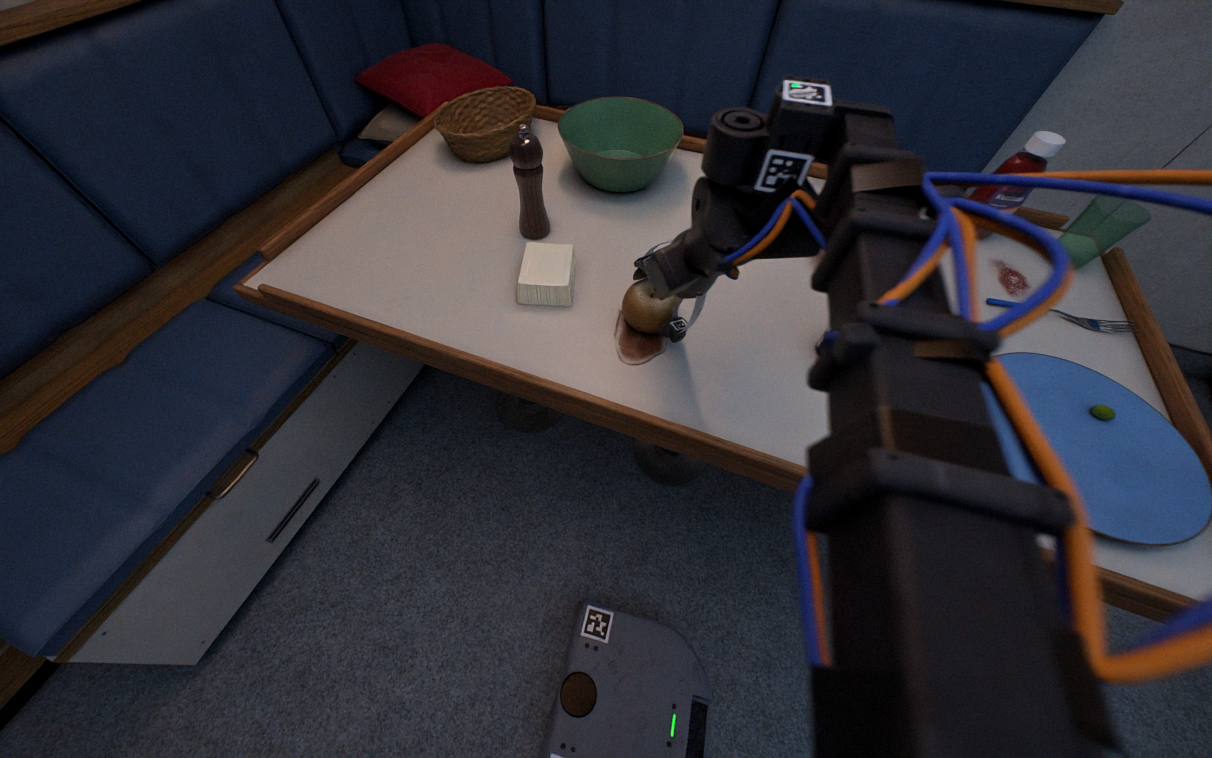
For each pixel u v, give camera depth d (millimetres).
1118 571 480
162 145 988
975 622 118
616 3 1271
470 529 1211
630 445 1367
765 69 1271
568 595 1122
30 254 852
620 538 1205
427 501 1253
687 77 1349
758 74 1332
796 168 301
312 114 1292
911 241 217
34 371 957
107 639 774
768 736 968
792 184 308
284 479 1037
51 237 871
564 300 680
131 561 758
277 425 967
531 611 1099
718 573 1159
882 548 134
